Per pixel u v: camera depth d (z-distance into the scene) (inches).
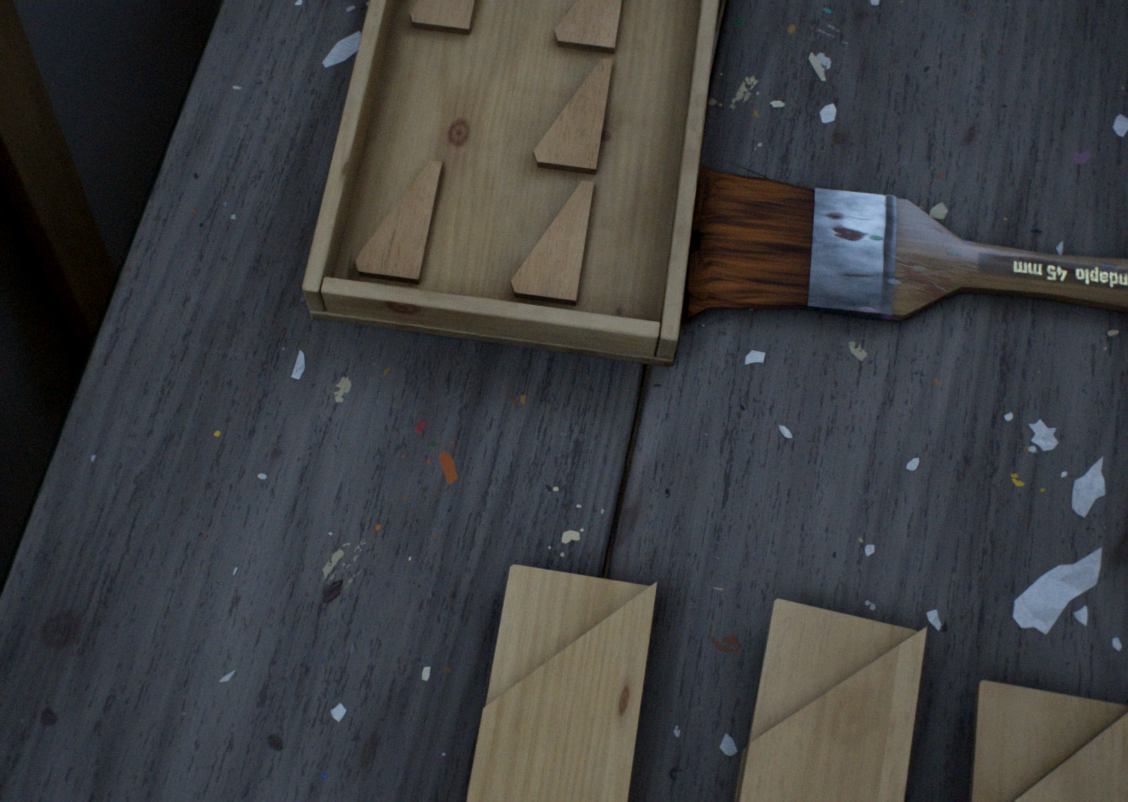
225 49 19.47
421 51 19.23
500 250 18.08
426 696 16.15
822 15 19.85
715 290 17.92
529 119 18.84
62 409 34.51
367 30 18.58
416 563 16.74
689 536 16.92
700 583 16.70
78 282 30.93
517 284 17.74
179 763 15.82
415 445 17.31
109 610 16.47
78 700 16.07
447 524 16.93
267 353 17.74
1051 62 19.60
